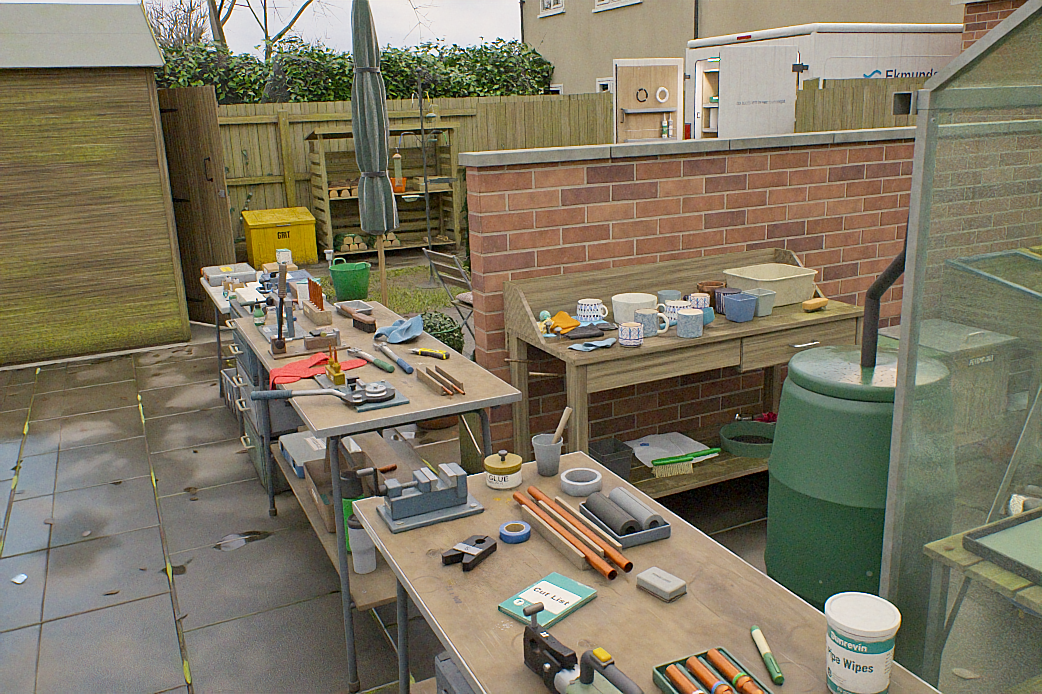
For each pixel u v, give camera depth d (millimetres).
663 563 1692
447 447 4475
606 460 3142
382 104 5240
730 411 3983
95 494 4063
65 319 6350
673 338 3066
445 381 2583
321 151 9764
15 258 6127
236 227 10254
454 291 8290
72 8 7163
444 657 2006
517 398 2547
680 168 3574
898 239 4203
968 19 8061
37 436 4848
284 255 5248
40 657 2835
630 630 1481
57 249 6226
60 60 6010
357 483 2745
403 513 1887
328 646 2837
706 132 9812
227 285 4845
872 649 1247
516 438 3412
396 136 10832
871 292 1874
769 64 7913
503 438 3498
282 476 3979
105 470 4339
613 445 3293
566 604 1545
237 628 2955
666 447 3561
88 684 2690
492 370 3411
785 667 1370
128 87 6192
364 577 2662
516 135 10384
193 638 2907
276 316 3438
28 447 4687
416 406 2458
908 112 1572
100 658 2818
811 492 1937
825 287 4064
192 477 4219
